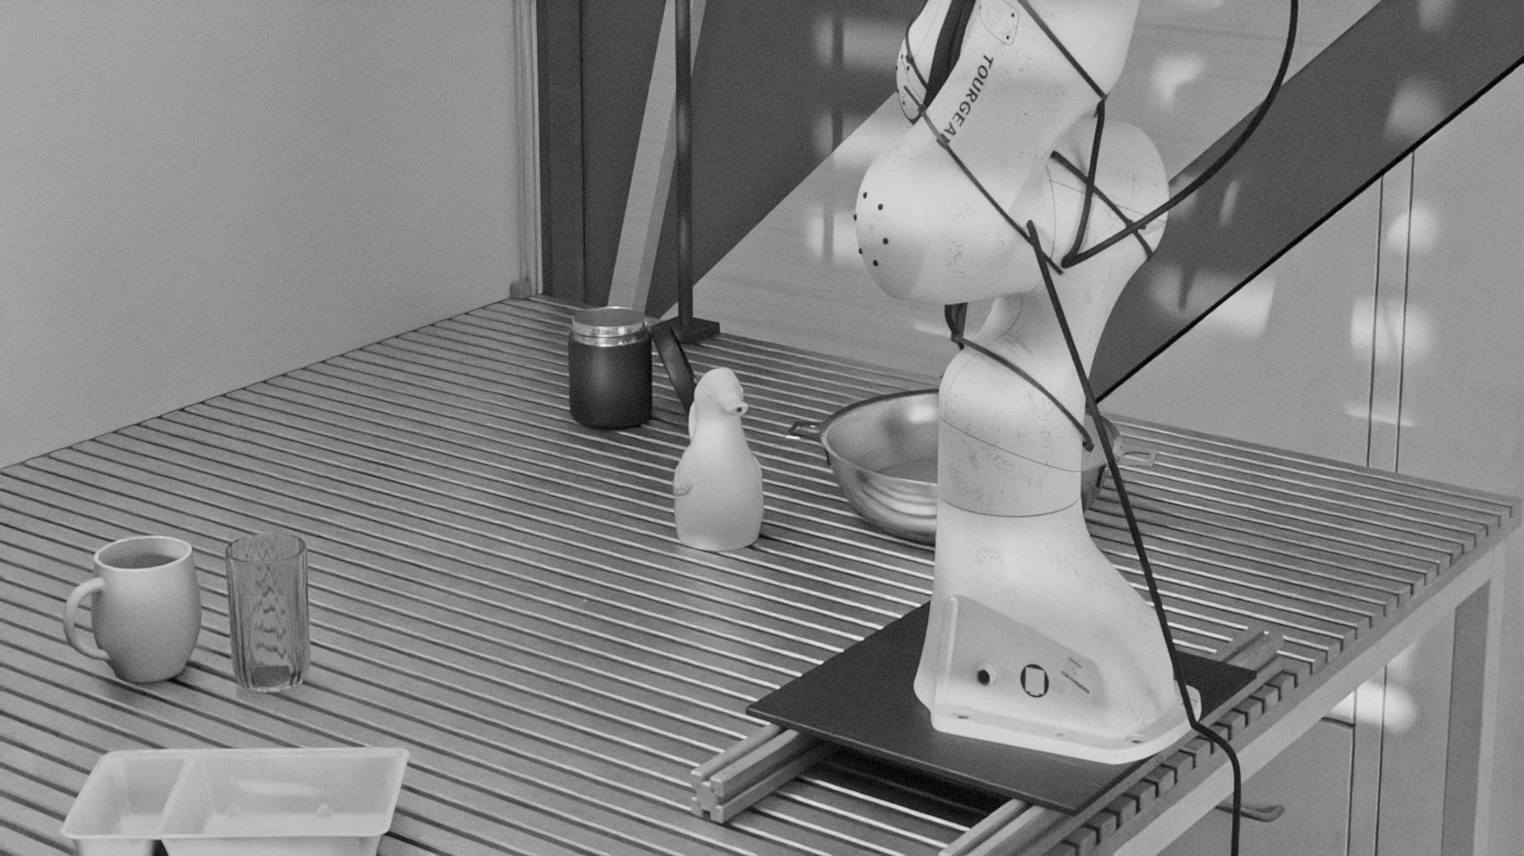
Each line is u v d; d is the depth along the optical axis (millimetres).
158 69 2798
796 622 2315
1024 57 1870
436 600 2359
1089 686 1965
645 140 3736
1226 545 2489
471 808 1973
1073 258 1952
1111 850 1959
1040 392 1968
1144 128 3278
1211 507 2587
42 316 2714
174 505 2594
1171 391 3324
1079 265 1965
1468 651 2630
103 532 2523
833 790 2005
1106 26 1860
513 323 3209
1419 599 2416
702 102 3707
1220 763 2100
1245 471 2692
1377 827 3279
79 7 2701
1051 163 1947
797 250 3619
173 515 2567
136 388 2830
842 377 2994
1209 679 2092
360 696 2162
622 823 1946
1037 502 1986
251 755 1960
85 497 2621
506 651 2250
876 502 2480
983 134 1894
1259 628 2208
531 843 1916
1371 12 3084
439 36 3146
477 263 3254
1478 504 2595
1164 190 1996
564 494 2624
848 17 3540
